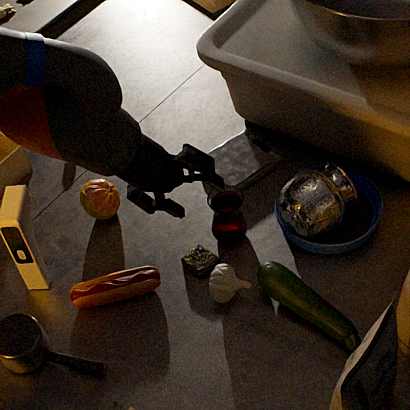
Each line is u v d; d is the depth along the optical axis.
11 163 1.361
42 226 1.318
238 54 1.290
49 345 1.130
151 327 1.152
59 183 1.384
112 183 1.368
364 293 1.147
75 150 1.005
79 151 1.009
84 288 1.178
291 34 1.313
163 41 1.643
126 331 1.152
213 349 1.113
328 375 1.061
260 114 1.372
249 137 1.383
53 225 1.316
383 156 1.252
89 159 1.030
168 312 1.167
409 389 1.029
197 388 1.073
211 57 1.286
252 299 1.165
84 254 1.264
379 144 1.233
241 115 1.413
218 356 1.104
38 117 0.960
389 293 1.141
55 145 0.989
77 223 1.313
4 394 1.099
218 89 1.510
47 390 1.097
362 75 1.217
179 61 1.587
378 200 1.241
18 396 1.094
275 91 1.285
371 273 1.170
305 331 1.115
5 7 1.793
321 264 1.194
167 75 1.560
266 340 1.113
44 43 0.918
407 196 1.266
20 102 0.961
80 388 1.093
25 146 1.009
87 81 0.945
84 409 1.069
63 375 1.111
